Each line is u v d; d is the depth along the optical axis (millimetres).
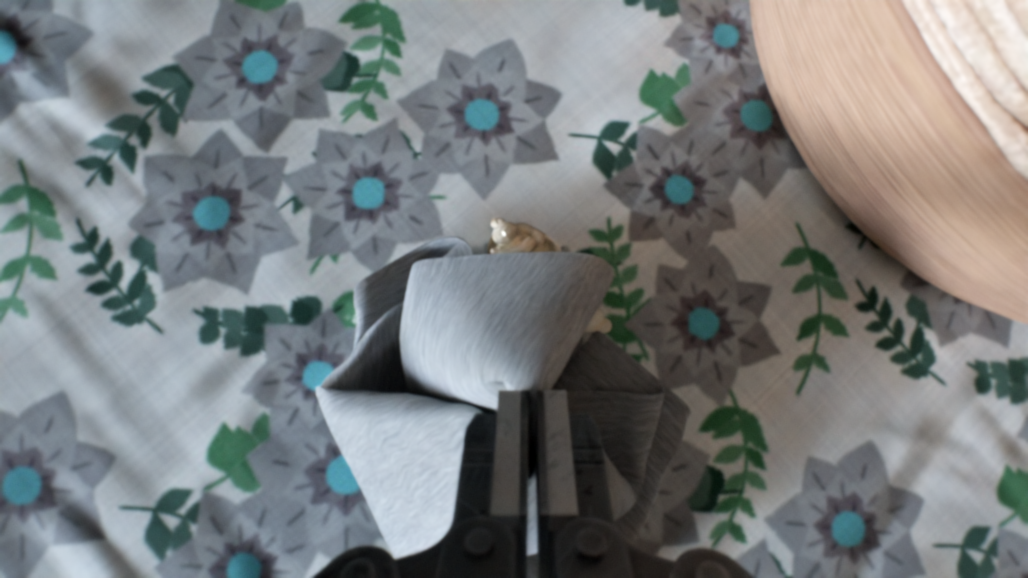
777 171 240
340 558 89
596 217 231
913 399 231
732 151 240
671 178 236
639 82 241
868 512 224
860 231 239
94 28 227
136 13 229
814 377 229
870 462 226
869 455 227
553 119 236
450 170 230
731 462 222
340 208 224
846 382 230
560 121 236
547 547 103
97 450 206
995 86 124
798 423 226
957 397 233
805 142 222
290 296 219
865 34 153
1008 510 228
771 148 241
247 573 204
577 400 217
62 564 200
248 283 218
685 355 227
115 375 210
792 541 220
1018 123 126
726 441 223
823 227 238
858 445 227
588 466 114
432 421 157
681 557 90
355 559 88
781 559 219
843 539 222
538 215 230
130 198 219
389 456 168
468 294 183
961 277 193
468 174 230
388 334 208
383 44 235
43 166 218
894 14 141
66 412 207
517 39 239
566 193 232
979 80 127
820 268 236
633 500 205
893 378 232
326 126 228
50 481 204
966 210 158
